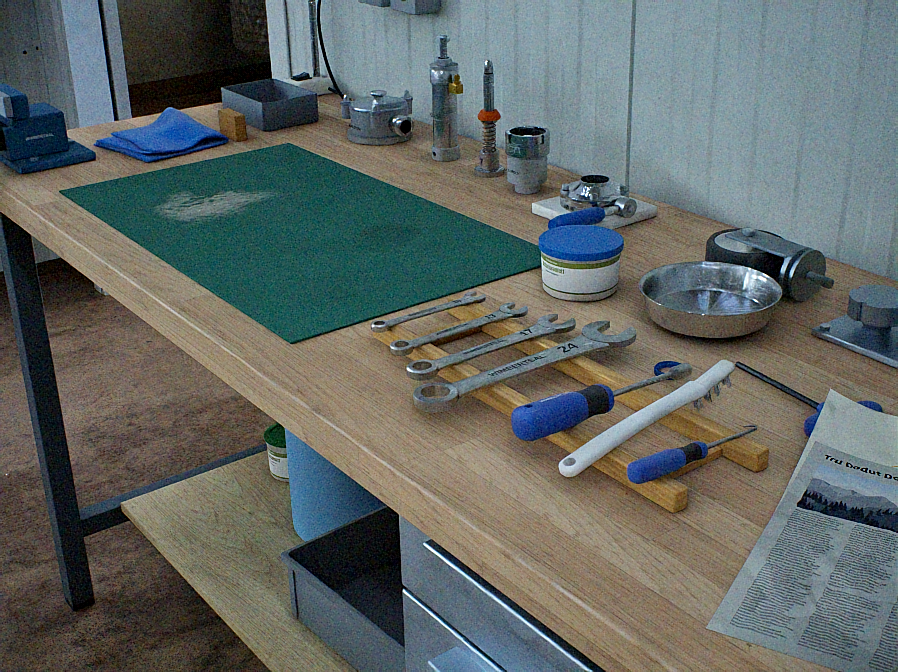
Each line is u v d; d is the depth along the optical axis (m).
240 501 2.312
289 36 2.433
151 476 2.788
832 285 1.336
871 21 1.367
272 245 1.560
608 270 1.368
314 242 1.566
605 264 1.362
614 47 1.702
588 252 1.350
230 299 1.401
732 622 0.855
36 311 2.094
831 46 1.418
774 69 1.493
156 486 2.387
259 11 5.433
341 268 1.481
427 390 1.136
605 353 1.256
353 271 1.472
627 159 1.745
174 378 3.243
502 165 1.866
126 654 2.221
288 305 1.381
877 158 1.407
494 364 1.238
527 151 1.696
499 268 1.470
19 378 3.264
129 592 2.390
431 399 1.110
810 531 0.950
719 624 0.853
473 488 1.024
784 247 1.370
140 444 2.924
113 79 3.571
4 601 2.373
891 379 1.188
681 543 0.944
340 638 1.876
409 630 1.203
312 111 2.111
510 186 1.770
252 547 2.173
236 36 5.635
